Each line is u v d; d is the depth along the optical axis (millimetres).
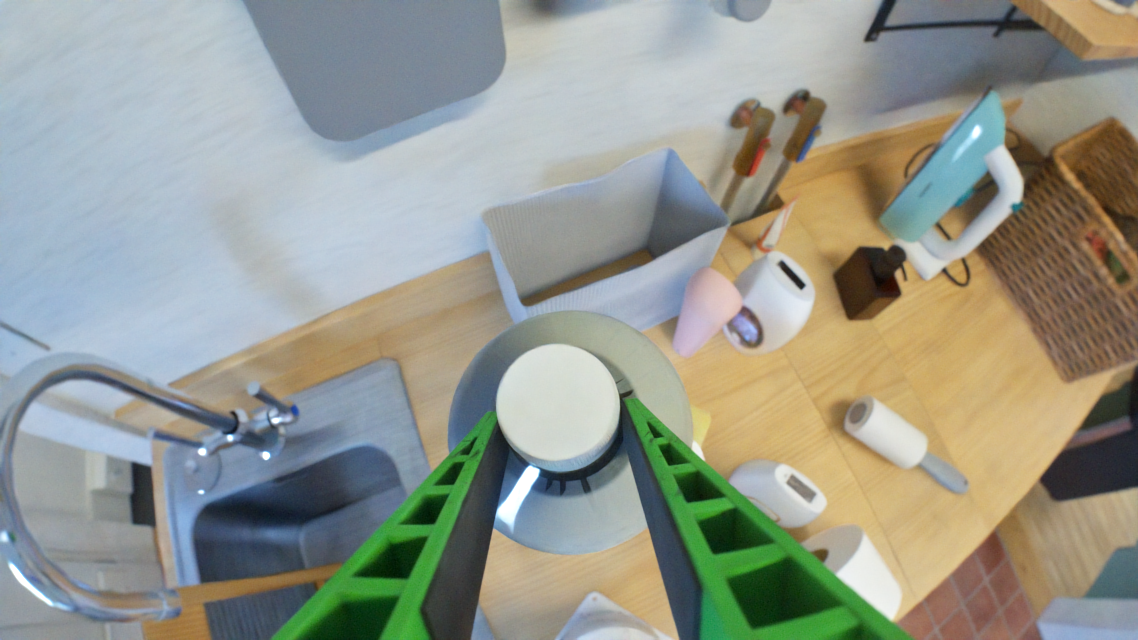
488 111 364
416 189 405
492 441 104
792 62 450
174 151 248
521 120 388
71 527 839
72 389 361
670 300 508
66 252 247
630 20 335
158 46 187
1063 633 924
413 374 537
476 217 478
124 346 363
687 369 545
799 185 687
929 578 421
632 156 497
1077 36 213
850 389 533
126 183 242
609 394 100
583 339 143
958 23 333
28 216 204
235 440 414
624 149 481
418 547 64
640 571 442
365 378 530
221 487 458
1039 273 524
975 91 681
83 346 328
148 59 189
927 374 542
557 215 470
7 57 128
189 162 262
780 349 558
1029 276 547
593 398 100
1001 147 435
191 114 235
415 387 529
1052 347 538
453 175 411
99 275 284
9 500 135
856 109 586
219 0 188
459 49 264
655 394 137
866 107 592
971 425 507
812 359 552
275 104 266
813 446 501
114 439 451
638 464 96
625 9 324
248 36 217
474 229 493
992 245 600
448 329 564
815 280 605
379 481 646
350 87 251
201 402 366
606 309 452
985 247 617
